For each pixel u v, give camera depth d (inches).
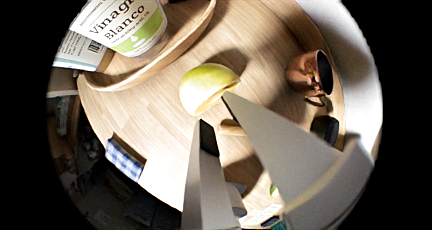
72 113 5.91
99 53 3.05
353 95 3.87
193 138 2.77
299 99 8.17
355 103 3.82
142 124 6.84
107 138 6.47
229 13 6.29
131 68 5.04
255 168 8.55
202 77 4.06
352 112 4.70
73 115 6.03
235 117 1.99
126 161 6.23
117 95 6.20
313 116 8.82
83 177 12.70
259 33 6.85
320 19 2.92
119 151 6.09
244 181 8.65
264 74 7.40
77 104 6.16
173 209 49.61
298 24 5.43
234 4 6.13
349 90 4.32
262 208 10.22
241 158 8.17
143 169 7.32
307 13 3.66
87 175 15.94
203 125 3.07
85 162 13.70
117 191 29.65
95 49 2.51
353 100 4.07
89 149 18.80
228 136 7.73
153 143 7.14
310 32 4.97
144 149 7.11
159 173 7.54
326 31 3.35
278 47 7.20
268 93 7.65
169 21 4.85
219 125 7.53
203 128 2.93
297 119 8.44
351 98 4.34
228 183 8.20
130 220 21.97
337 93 6.15
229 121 7.58
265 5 6.34
